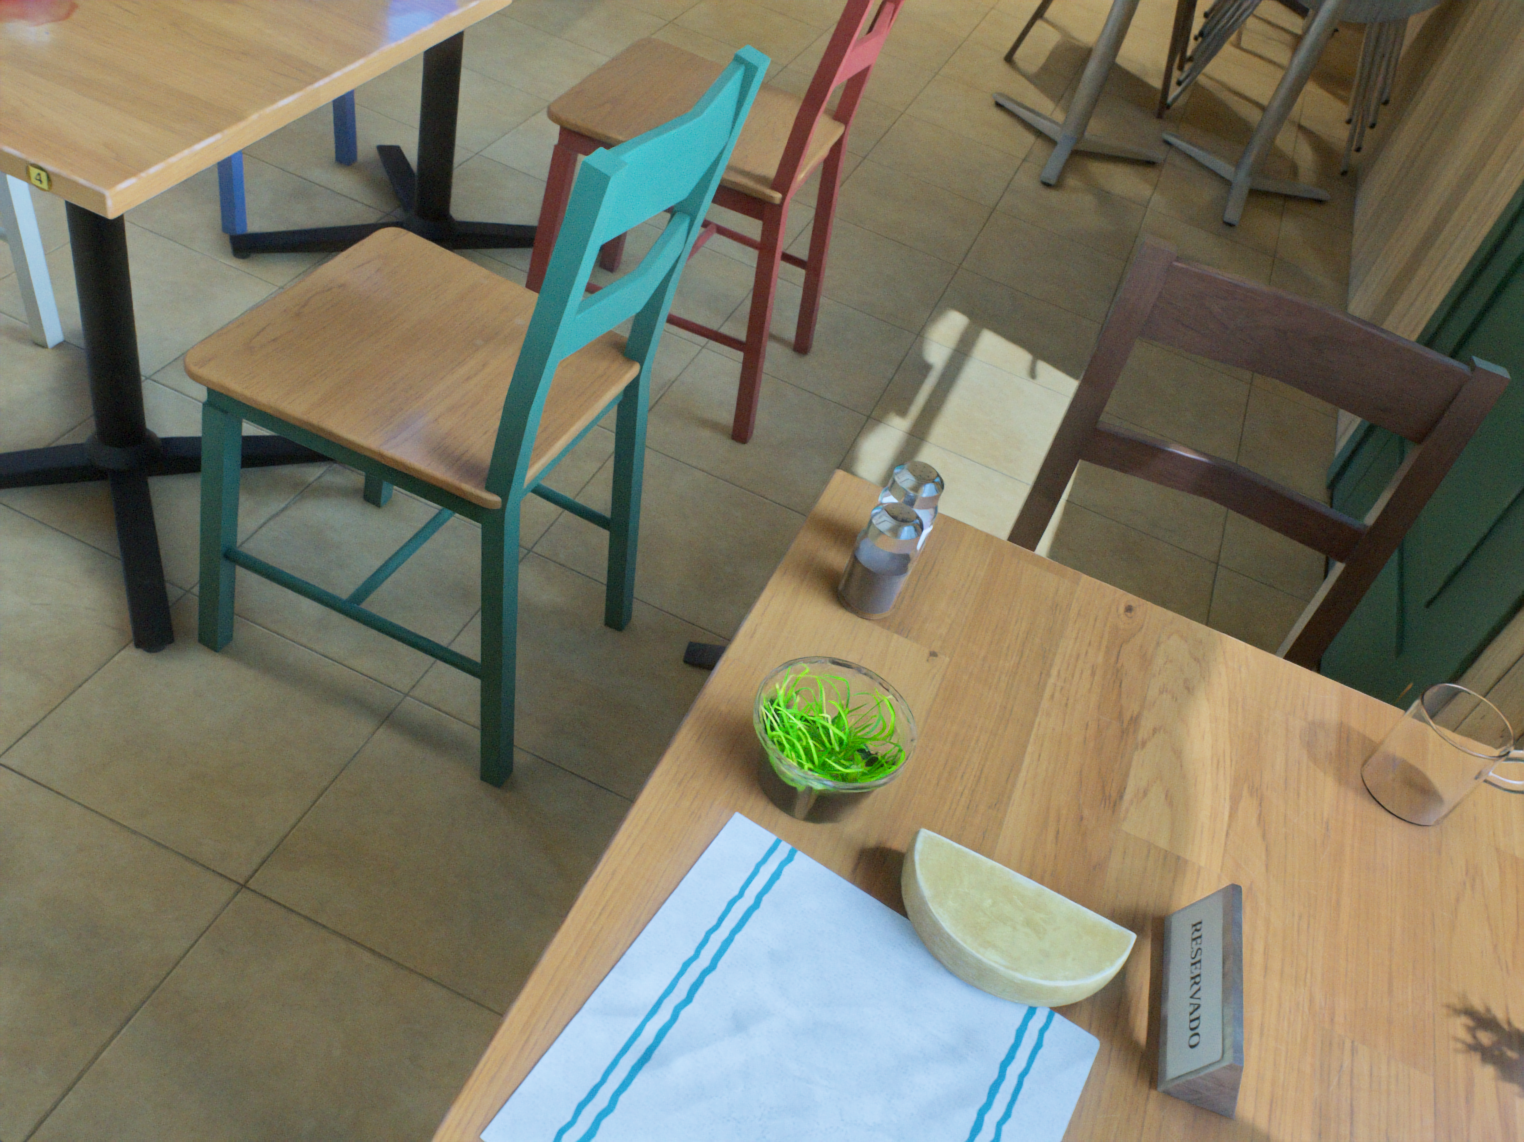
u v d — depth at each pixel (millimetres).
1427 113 3283
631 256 2655
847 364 2550
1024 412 2569
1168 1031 756
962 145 3396
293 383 1438
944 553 1027
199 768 1601
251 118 1262
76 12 1330
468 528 1998
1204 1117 729
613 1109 658
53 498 1856
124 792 1555
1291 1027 785
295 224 2470
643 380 1636
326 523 1939
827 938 756
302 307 1538
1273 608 2301
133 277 2250
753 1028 706
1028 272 2983
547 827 1651
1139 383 2744
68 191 1137
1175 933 803
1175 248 1247
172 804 1558
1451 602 1767
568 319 1235
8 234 1946
